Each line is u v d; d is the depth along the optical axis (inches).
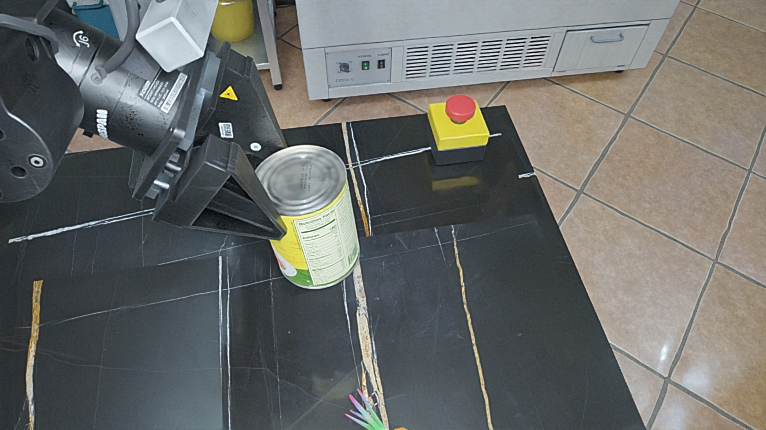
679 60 84.87
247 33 76.52
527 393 21.53
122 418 20.57
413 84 74.80
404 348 22.55
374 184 27.76
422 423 20.75
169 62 10.83
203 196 13.02
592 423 20.88
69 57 11.69
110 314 23.13
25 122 9.36
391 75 72.80
